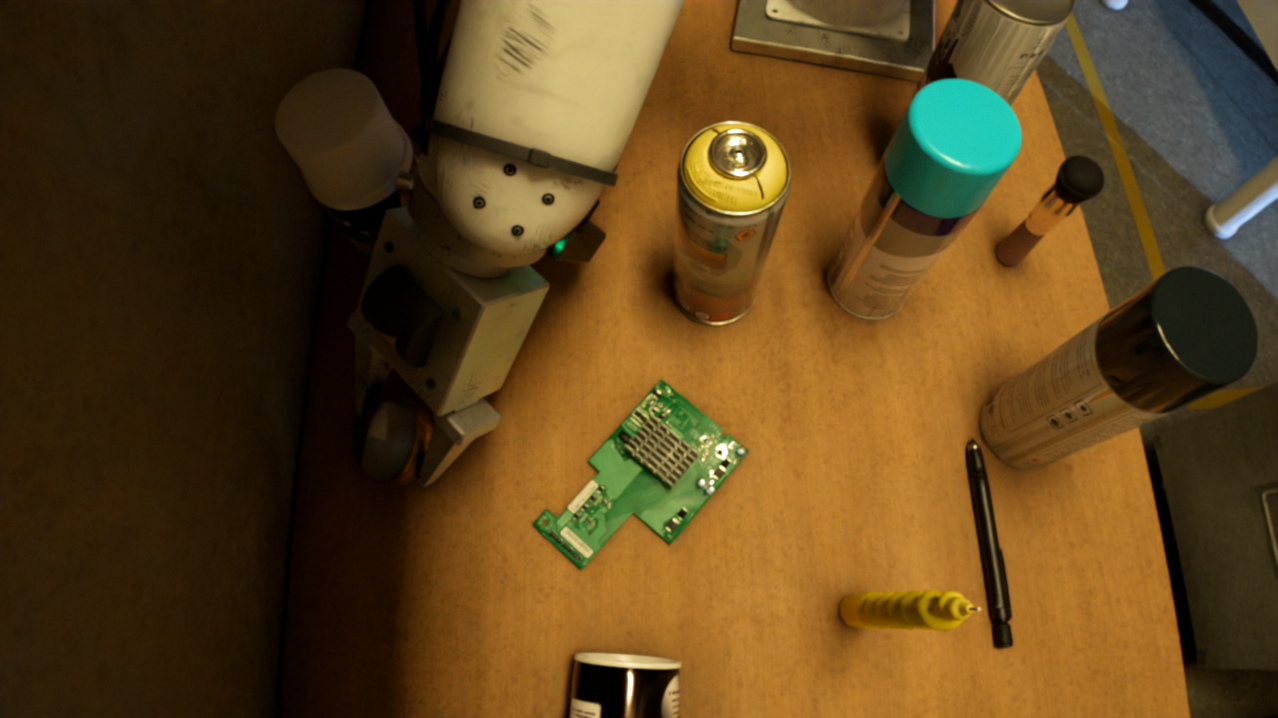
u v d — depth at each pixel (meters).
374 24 0.641
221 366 0.410
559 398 0.512
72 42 0.282
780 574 0.467
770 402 0.508
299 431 0.507
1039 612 0.453
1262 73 1.694
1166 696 0.429
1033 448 0.446
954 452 0.493
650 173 0.576
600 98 0.253
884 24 0.603
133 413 0.328
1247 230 1.521
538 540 0.478
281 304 0.487
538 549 0.475
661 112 0.597
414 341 0.364
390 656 0.452
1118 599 0.453
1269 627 0.950
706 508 0.483
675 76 0.611
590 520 0.477
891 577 0.464
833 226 0.557
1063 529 0.472
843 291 0.514
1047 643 0.446
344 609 0.462
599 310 0.535
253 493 0.439
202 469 0.385
